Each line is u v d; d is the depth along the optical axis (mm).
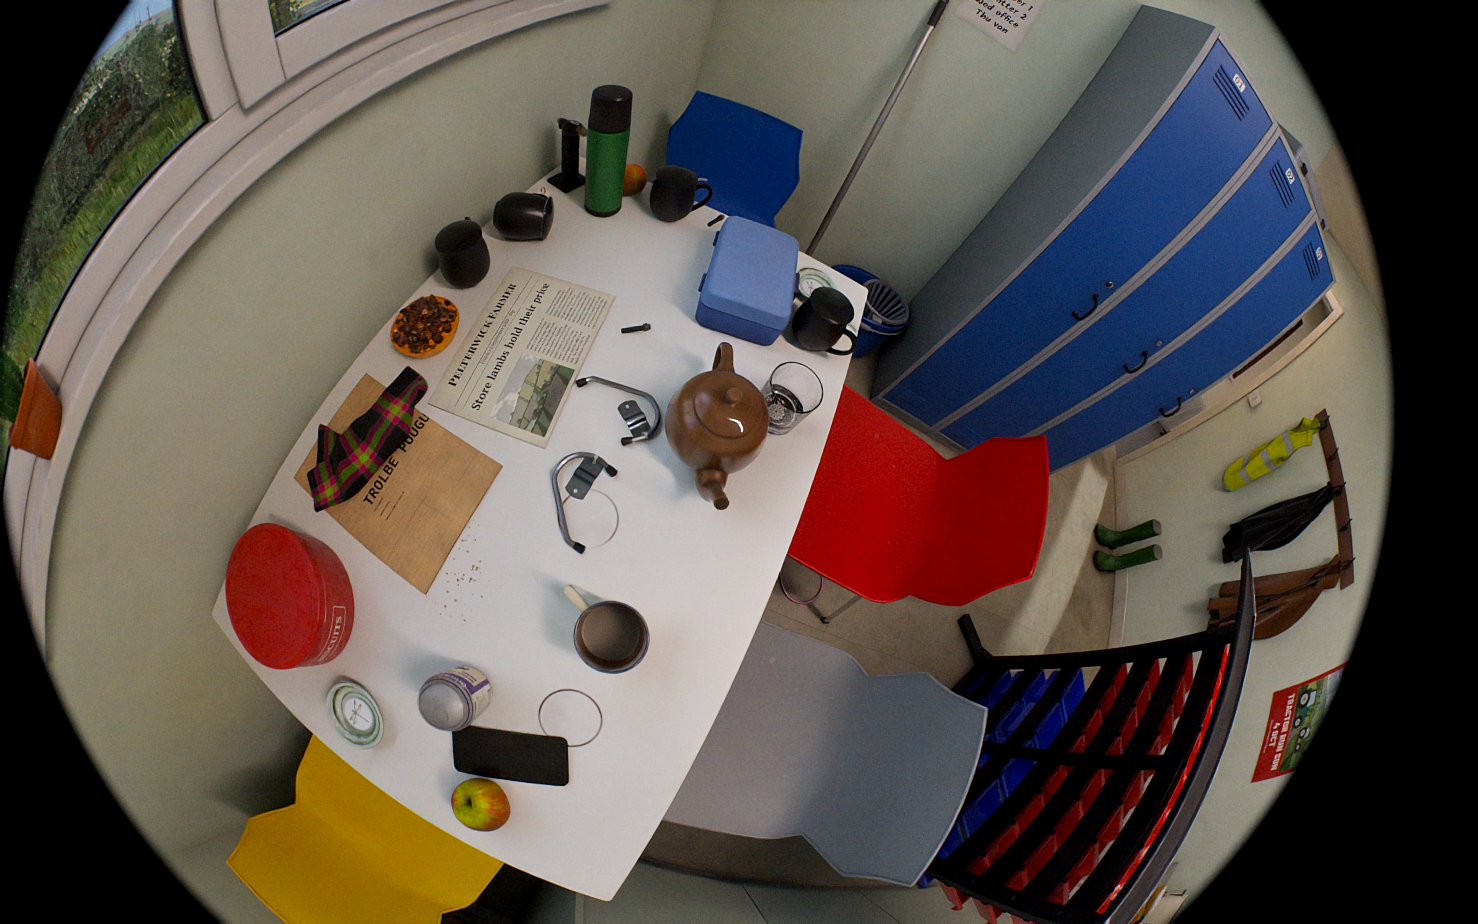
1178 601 1045
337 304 488
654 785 407
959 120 980
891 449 1022
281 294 373
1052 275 850
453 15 392
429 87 420
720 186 1241
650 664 481
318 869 211
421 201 554
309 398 500
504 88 560
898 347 1583
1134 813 209
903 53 891
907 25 806
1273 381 705
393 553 458
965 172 1113
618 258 748
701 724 456
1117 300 765
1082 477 1811
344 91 278
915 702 591
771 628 766
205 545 319
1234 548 739
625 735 433
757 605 541
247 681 402
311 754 421
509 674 437
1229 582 721
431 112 457
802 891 683
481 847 307
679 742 440
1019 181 994
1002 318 1045
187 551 279
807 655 761
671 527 565
